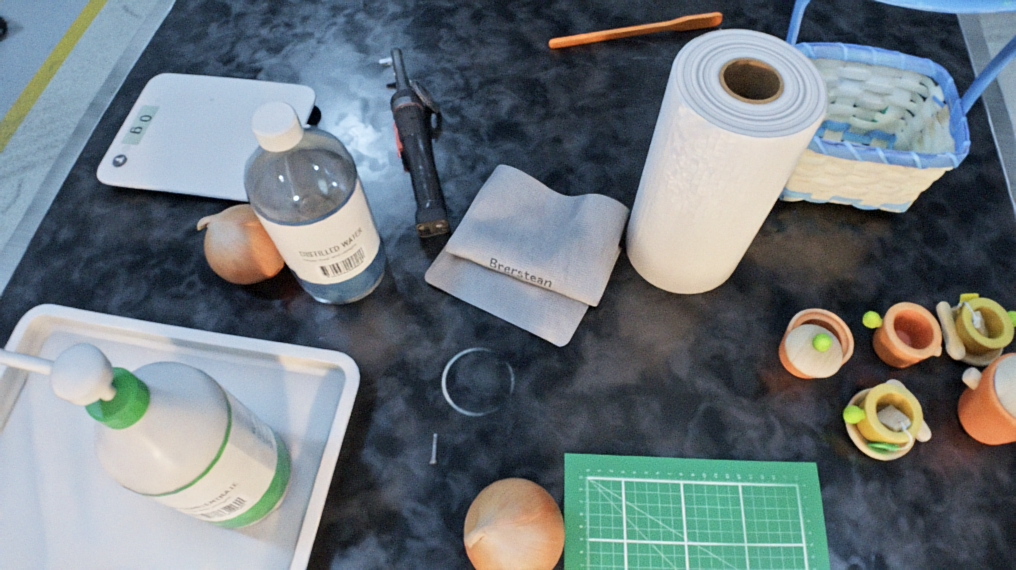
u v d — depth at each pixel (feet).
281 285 2.135
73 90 6.332
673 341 2.027
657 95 2.525
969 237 2.206
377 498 1.809
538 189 2.242
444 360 2.003
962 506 1.768
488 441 1.882
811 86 1.524
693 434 1.887
